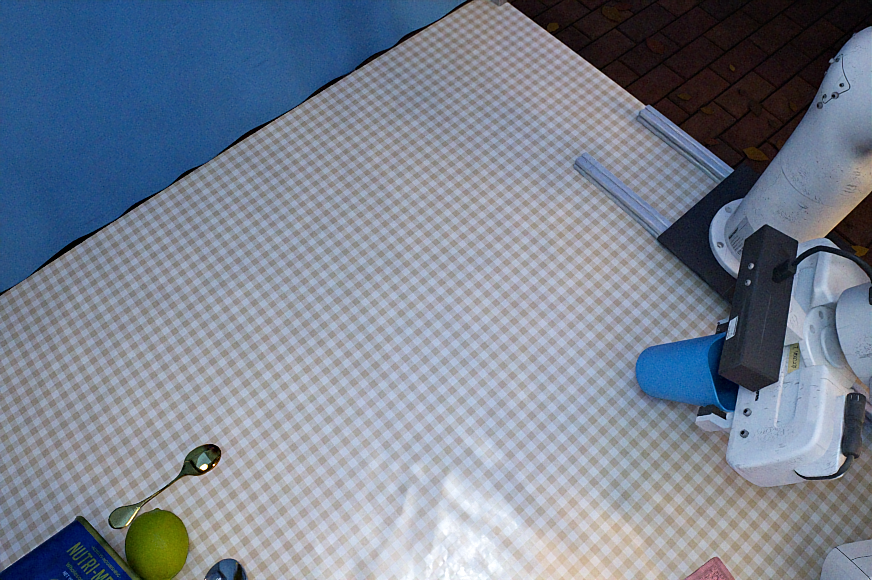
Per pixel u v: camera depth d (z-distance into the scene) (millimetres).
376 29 903
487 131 869
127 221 814
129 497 658
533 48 940
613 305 748
